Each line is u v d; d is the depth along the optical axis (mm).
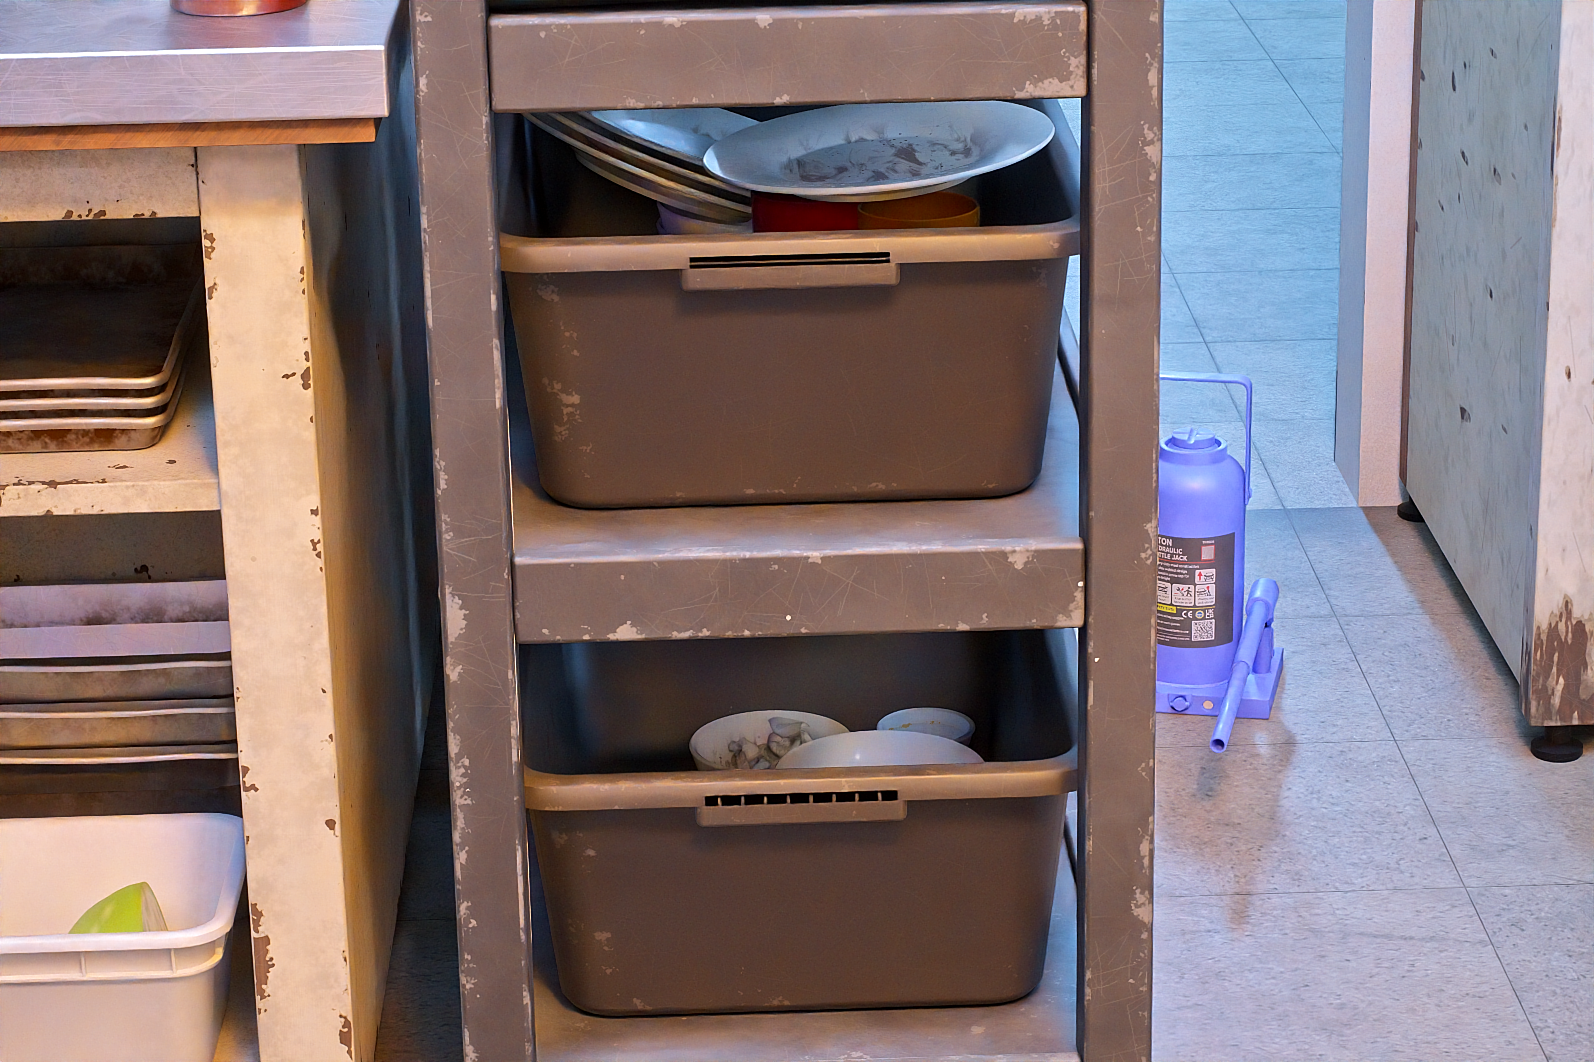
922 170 2473
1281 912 2970
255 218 2263
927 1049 2406
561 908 2420
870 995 2446
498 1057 2343
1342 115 5533
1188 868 3051
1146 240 2192
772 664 2851
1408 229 3768
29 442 2375
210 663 2637
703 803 2359
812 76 2159
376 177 2852
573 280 2288
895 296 2300
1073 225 2281
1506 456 3341
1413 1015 2798
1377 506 3881
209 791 2687
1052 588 2262
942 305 2304
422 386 3268
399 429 3003
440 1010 2835
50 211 2261
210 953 2467
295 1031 2432
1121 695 2281
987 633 2843
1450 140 3547
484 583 2245
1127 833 2310
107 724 2665
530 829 2744
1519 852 3068
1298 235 4900
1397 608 3602
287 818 2386
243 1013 2610
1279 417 4172
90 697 2659
